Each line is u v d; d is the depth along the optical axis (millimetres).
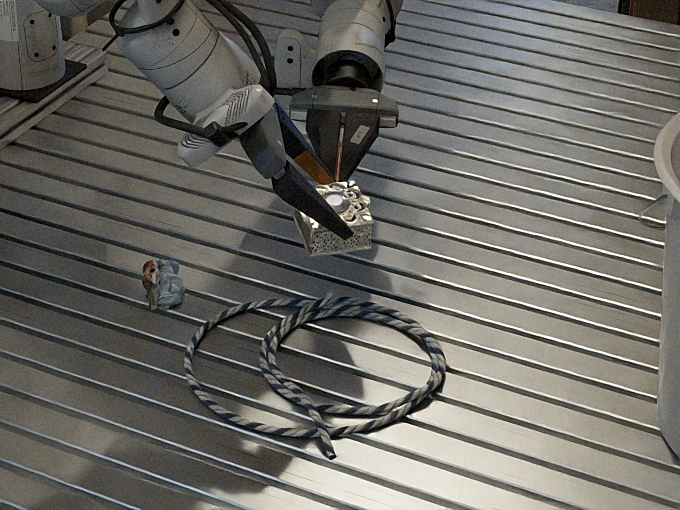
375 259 1526
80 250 1539
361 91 1479
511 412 1323
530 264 1518
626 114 1784
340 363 1383
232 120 1205
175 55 1208
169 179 1658
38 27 1723
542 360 1386
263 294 1474
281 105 1544
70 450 1291
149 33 1194
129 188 1642
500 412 1324
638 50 1928
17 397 1355
